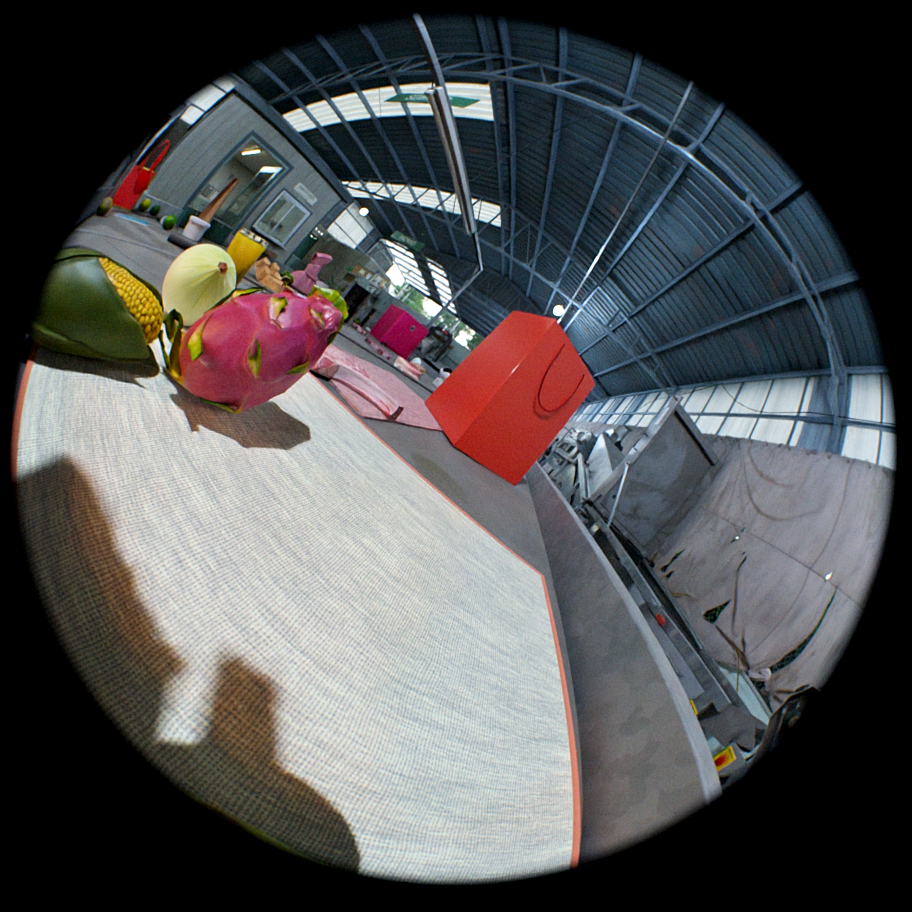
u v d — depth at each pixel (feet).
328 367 1.099
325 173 8.292
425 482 0.981
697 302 9.055
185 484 0.271
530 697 0.367
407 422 1.501
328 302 0.453
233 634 0.184
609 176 7.126
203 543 0.239
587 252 14.470
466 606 0.533
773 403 5.984
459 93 5.501
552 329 1.735
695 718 0.166
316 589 0.331
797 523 2.870
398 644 0.341
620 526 6.514
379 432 1.106
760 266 3.792
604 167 6.567
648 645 0.398
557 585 0.972
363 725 0.187
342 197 10.807
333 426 0.815
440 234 26.608
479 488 1.467
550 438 2.229
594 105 2.209
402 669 0.302
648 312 13.734
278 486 0.441
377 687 0.251
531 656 0.493
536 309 30.095
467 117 7.708
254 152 6.011
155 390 0.305
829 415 2.382
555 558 1.176
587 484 8.149
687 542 7.124
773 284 3.688
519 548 1.103
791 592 2.016
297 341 0.413
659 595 4.997
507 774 0.179
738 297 6.189
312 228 11.524
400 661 0.313
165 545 0.186
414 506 0.772
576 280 18.717
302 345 0.426
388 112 7.858
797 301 2.830
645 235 8.878
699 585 5.410
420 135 10.400
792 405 4.723
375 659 0.292
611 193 8.188
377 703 0.228
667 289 10.573
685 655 1.692
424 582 0.518
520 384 1.847
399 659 0.316
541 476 2.738
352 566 0.423
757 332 6.209
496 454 2.056
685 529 7.547
